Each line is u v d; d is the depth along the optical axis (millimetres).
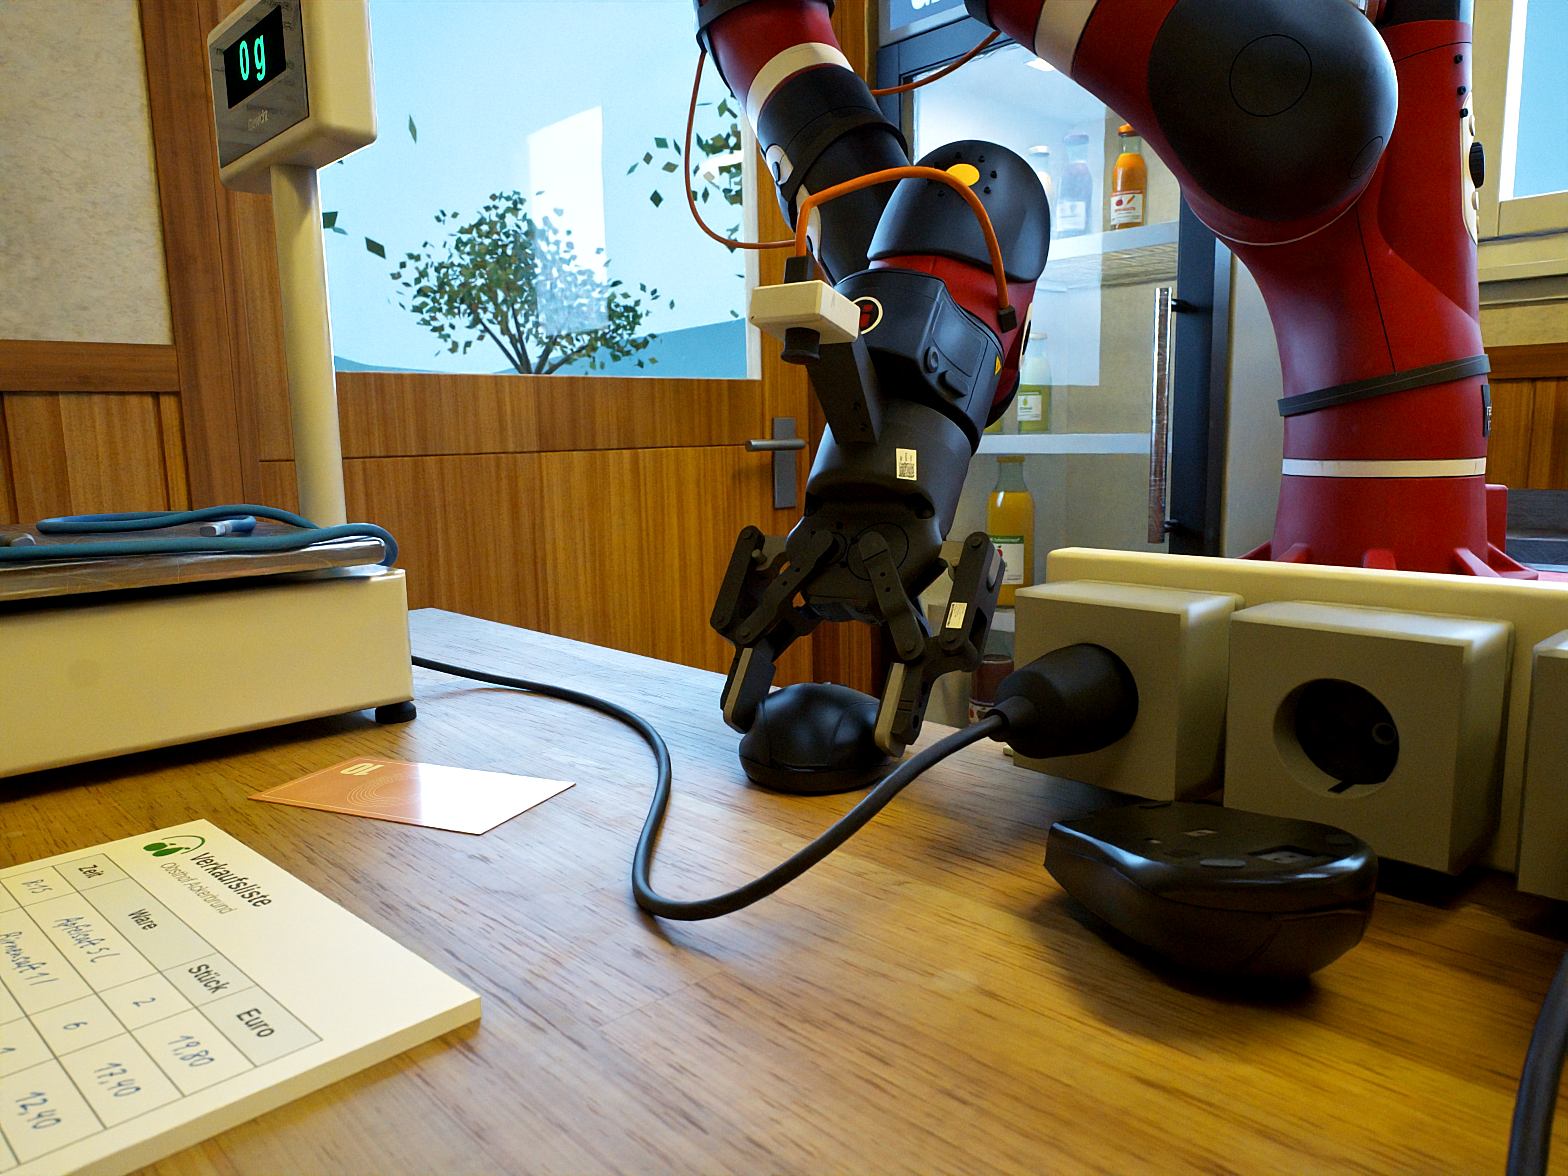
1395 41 765
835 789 474
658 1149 243
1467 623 357
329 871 403
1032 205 577
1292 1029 285
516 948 339
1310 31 621
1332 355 802
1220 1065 270
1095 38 667
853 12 1824
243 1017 291
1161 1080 264
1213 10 630
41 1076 266
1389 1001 298
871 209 754
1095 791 472
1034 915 354
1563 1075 263
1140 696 412
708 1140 246
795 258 482
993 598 502
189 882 380
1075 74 701
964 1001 303
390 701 596
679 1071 272
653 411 1707
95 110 1125
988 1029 288
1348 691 374
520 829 441
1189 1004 298
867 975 318
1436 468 774
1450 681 335
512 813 458
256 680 546
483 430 1516
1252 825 327
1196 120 655
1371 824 356
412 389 1442
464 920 360
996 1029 288
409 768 523
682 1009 302
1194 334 1493
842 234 762
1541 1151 193
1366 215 786
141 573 498
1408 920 345
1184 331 1503
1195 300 1487
